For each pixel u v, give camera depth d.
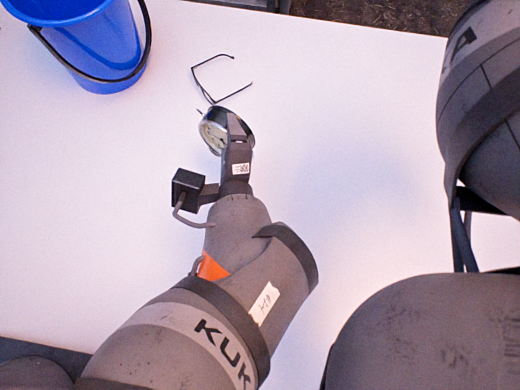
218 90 0.984
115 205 0.860
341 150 0.918
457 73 0.213
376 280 0.799
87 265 0.808
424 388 0.142
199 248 0.823
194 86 0.989
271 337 0.334
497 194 0.200
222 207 0.505
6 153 0.910
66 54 0.825
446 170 0.236
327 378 0.200
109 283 0.793
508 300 0.148
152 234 0.835
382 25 2.068
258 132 0.936
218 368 0.256
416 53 1.035
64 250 0.820
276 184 0.883
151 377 0.232
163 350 0.247
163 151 0.914
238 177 0.558
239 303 0.312
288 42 1.048
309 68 1.013
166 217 0.850
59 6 0.916
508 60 0.183
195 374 0.243
